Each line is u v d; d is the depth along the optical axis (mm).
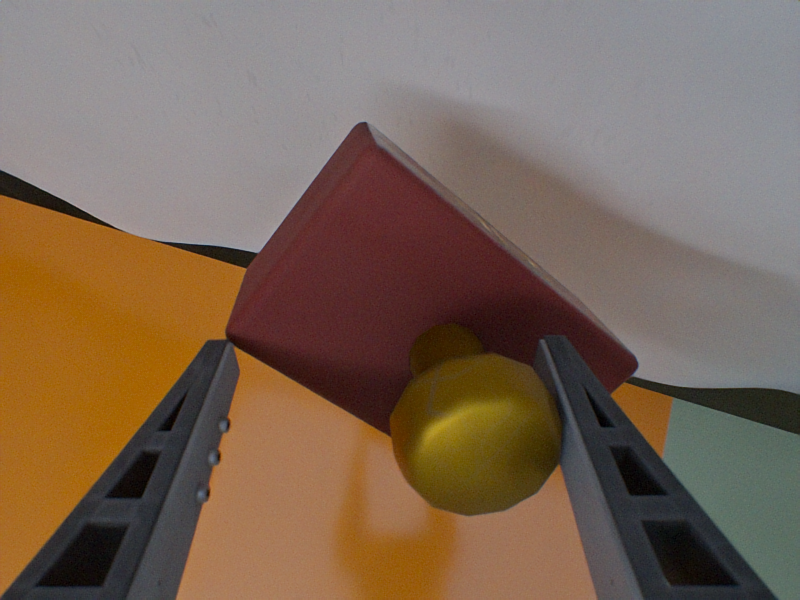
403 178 95
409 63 151
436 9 130
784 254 152
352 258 100
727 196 143
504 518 290
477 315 108
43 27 167
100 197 288
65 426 310
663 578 63
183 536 78
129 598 64
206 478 88
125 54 172
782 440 298
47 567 66
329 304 104
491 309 108
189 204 282
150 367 318
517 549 286
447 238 100
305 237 98
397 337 109
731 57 111
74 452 306
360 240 99
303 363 110
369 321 107
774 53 106
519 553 286
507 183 194
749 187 136
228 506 296
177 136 216
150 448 82
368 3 136
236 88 179
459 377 82
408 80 158
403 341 110
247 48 161
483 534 289
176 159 236
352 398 115
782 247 150
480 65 143
